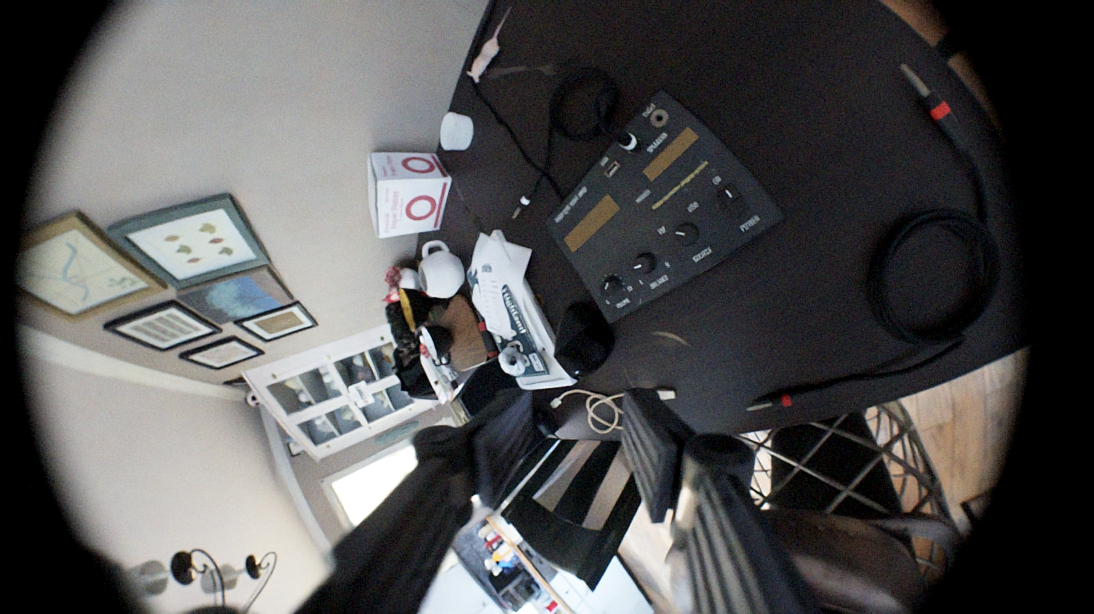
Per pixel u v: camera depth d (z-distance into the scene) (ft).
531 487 1.790
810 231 0.368
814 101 0.242
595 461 1.731
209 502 1.257
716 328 0.664
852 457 0.555
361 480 4.860
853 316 0.303
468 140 1.434
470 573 4.311
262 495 2.538
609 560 0.785
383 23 0.772
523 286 1.380
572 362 0.897
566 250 0.910
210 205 0.864
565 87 0.804
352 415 5.207
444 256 1.887
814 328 0.401
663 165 0.531
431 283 1.834
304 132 1.083
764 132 0.380
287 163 1.174
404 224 1.946
